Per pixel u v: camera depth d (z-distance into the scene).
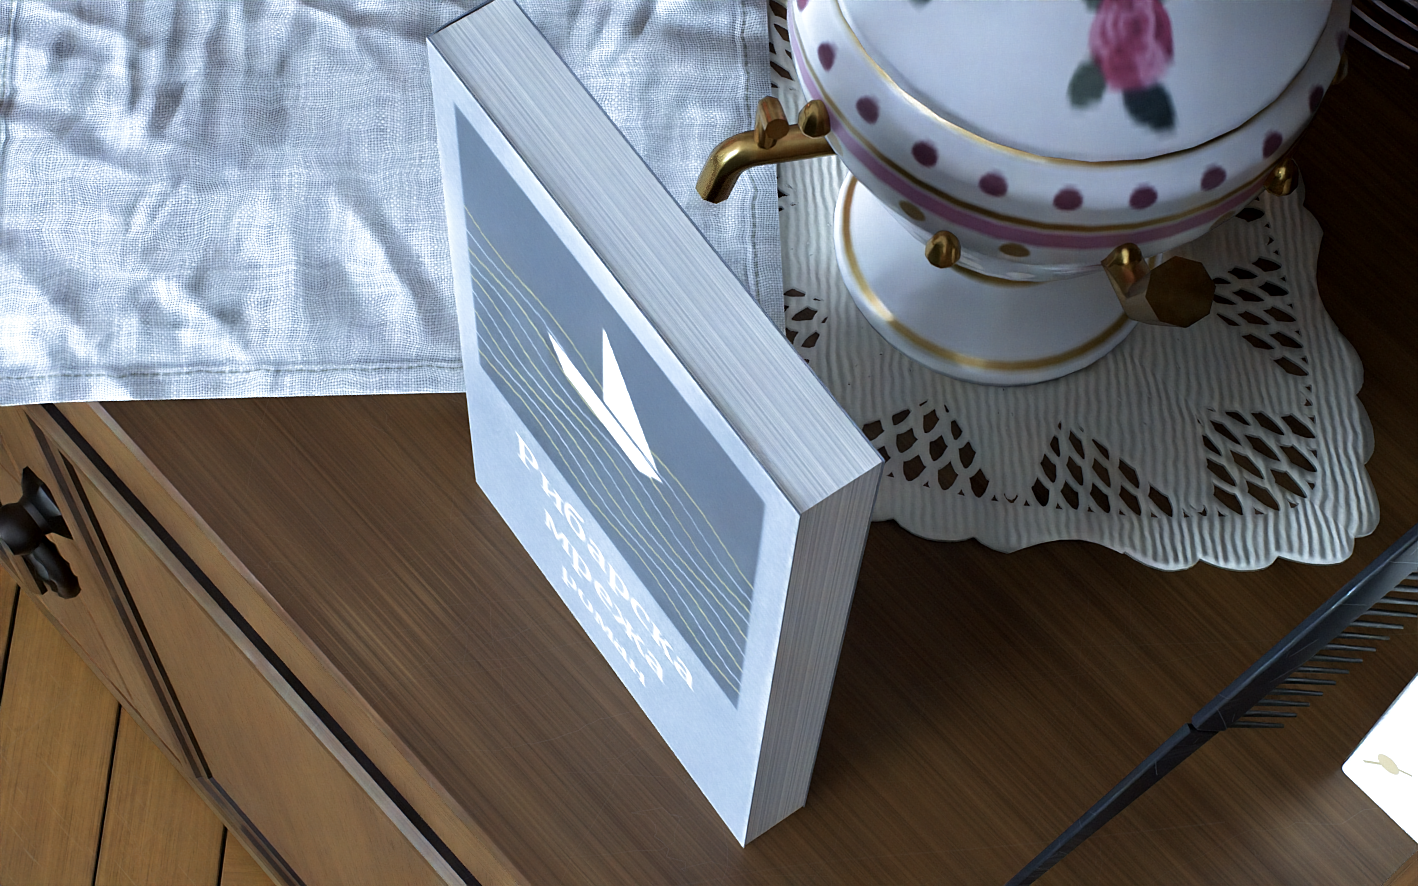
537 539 0.621
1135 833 0.614
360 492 0.645
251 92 0.691
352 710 0.634
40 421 0.756
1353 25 0.716
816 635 0.499
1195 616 0.638
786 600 0.466
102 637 1.098
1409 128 0.702
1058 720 0.625
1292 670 0.538
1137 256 0.556
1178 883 0.609
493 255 0.512
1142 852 0.612
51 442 0.795
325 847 0.935
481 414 0.600
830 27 0.553
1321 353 0.669
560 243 0.466
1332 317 0.676
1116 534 0.645
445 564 0.637
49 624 1.302
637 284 0.449
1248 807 0.617
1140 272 0.553
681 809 0.612
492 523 0.642
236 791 1.060
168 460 0.647
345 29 0.701
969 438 0.655
